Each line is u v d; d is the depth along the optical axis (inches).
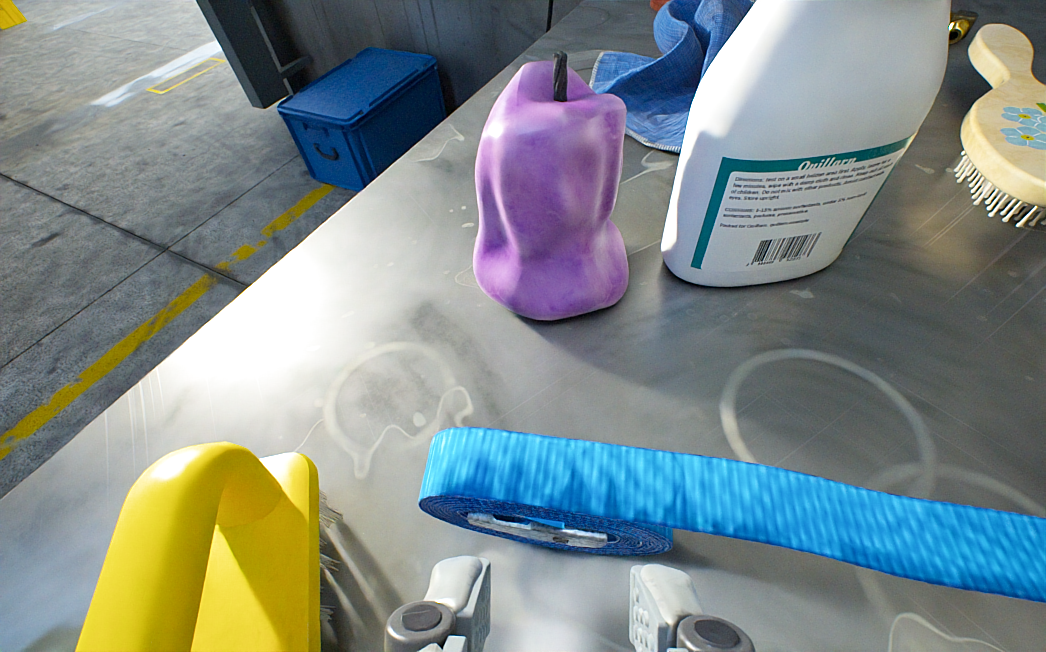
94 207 81.35
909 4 6.63
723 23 14.31
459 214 13.45
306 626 6.05
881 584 6.93
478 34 73.11
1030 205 11.00
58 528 8.61
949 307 9.92
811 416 8.67
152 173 86.98
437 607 3.53
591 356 9.95
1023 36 14.24
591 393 9.39
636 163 14.26
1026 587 4.93
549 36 21.06
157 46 131.55
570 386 9.53
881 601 6.80
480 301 11.24
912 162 13.10
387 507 8.31
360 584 7.56
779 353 9.58
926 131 13.96
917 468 7.92
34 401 55.52
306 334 11.07
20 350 61.05
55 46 139.73
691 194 9.28
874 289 10.40
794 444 8.37
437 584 3.92
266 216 75.07
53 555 8.30
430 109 80.87
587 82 17.91
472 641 3.53
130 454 9.45
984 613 6.61
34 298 67.40
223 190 81.10
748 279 10.44
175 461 5.72
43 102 113.24
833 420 8.59
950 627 6.54
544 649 6.80
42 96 115.72
